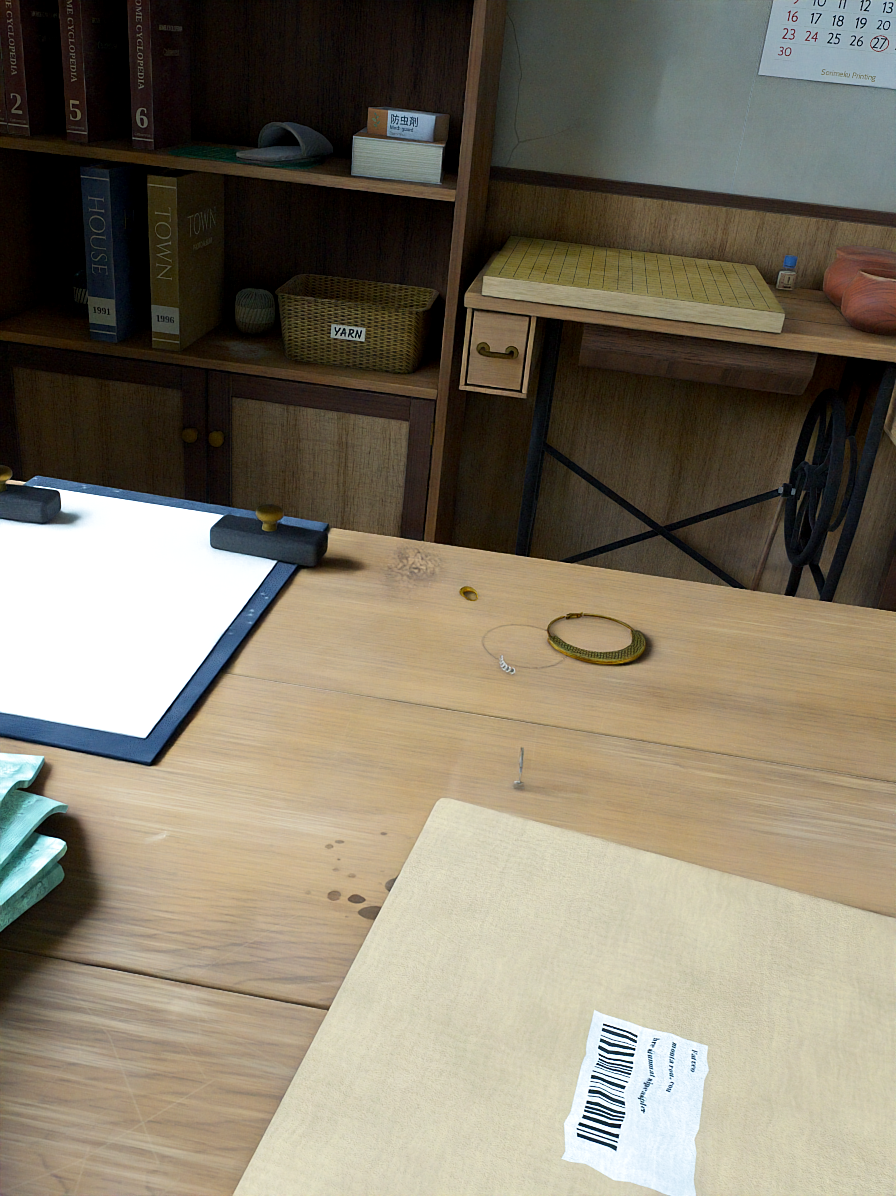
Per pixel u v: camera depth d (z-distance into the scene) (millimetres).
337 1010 461
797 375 1728
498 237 2031
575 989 484
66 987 464
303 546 830
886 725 719
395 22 1884
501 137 1955
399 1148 407
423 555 887
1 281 1980
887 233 1928
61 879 512
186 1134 408
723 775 650
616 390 2127
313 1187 390
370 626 772
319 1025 458
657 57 1860
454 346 1845
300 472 1984
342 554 874
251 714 660
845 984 502
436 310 2098
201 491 2026
